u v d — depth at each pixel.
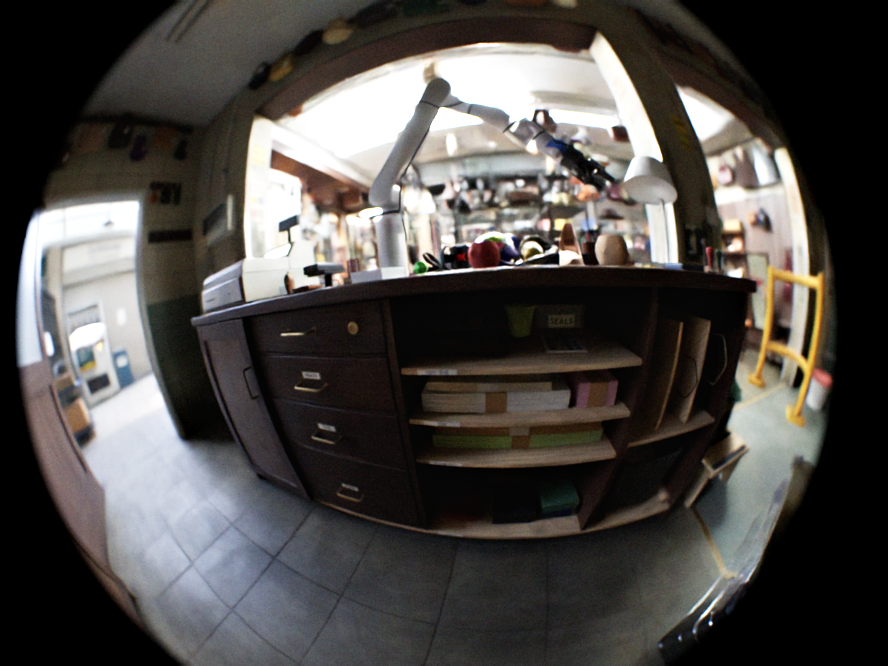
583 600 0.282
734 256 1.173
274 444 0.700
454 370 0.473
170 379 1.111
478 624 0.313
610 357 0.404
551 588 0.374
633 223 3.004
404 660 0.198
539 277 0.355
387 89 1.492
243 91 0.837
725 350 0.281
